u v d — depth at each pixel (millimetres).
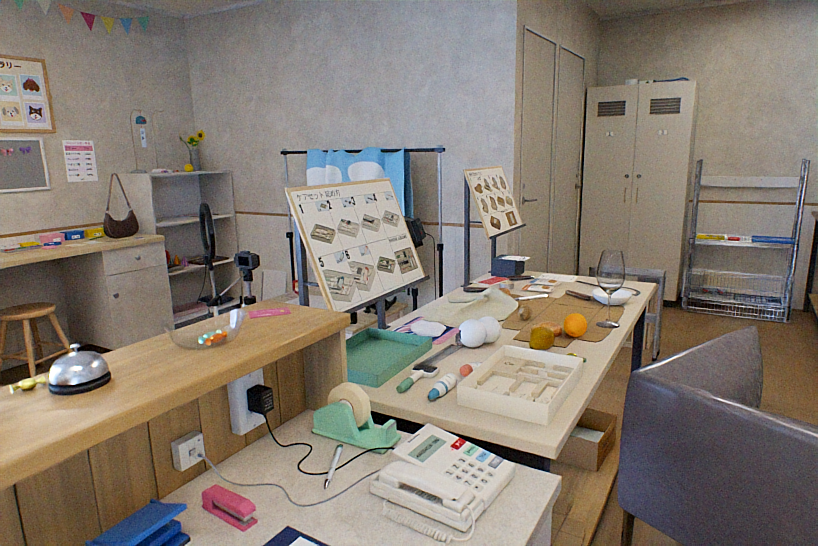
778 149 4330
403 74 3532
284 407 1203
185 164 4562
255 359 947
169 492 965
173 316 4225
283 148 4166
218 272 4788
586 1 4255
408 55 3487
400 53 3513
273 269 4477
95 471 845
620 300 1850
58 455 675
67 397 795
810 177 4263
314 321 1124
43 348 3737
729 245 4635
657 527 1520
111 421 731
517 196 3399
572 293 1999
